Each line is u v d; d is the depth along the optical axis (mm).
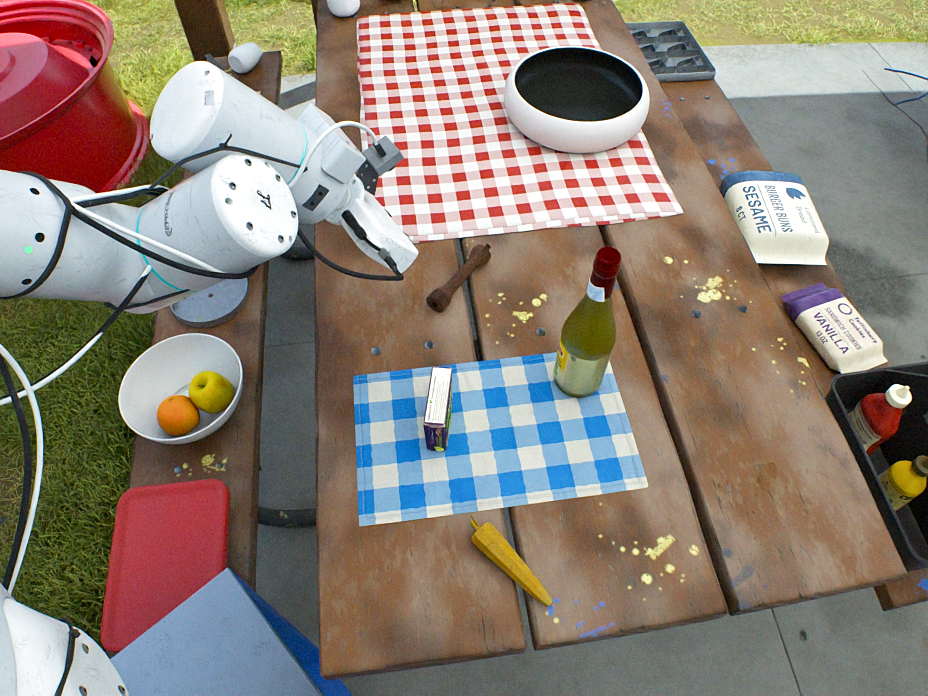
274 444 1698
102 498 1525
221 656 770
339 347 954
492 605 744
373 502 816
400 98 1303
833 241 2123
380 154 742
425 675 1377
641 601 745
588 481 832
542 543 787
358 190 757
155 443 1204
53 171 2007
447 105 1290
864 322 1308
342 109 1288
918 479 1016
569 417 885
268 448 1691
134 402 1187
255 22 2955
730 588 756
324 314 989
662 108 1291
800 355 944
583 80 1318
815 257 1411
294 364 1843
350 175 691
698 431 873
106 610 955
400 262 756
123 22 2976
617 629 727
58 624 420
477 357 989
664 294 1011
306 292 1994
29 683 370
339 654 713
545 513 809
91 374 1792
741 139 1724
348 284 1023
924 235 2145
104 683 434
